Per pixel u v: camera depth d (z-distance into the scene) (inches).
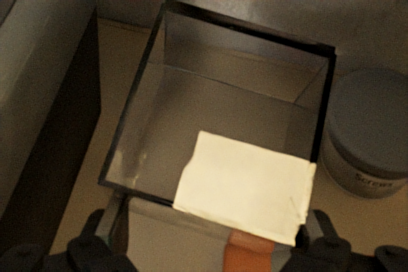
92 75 15.22
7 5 10.97
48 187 13.02
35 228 12.62
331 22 17.83
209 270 14.41
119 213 8.05
